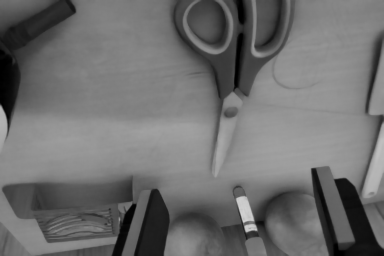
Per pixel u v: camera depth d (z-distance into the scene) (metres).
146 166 0.320
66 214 0.315
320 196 0.119
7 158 0.284
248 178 0.361
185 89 0.257
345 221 0.108
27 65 0.222
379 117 0.318
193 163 0.327
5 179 0.303
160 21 0.213
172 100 0.263
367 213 0.449
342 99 0.292
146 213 0.137
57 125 0.265
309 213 0.354
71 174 0.312
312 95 0.283
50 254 0.427
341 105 0.297
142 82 0.246
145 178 0.334
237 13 0.208
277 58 0.249
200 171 0.339
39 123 0.261
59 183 0.319
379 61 0.259
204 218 0.365
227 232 0.439
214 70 0.236
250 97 0.274
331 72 0.267
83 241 0.408
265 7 0.217
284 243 0.358
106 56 0.226
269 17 0.223
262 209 0.416
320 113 0.301
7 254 0.429
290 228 0.353
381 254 0.095
